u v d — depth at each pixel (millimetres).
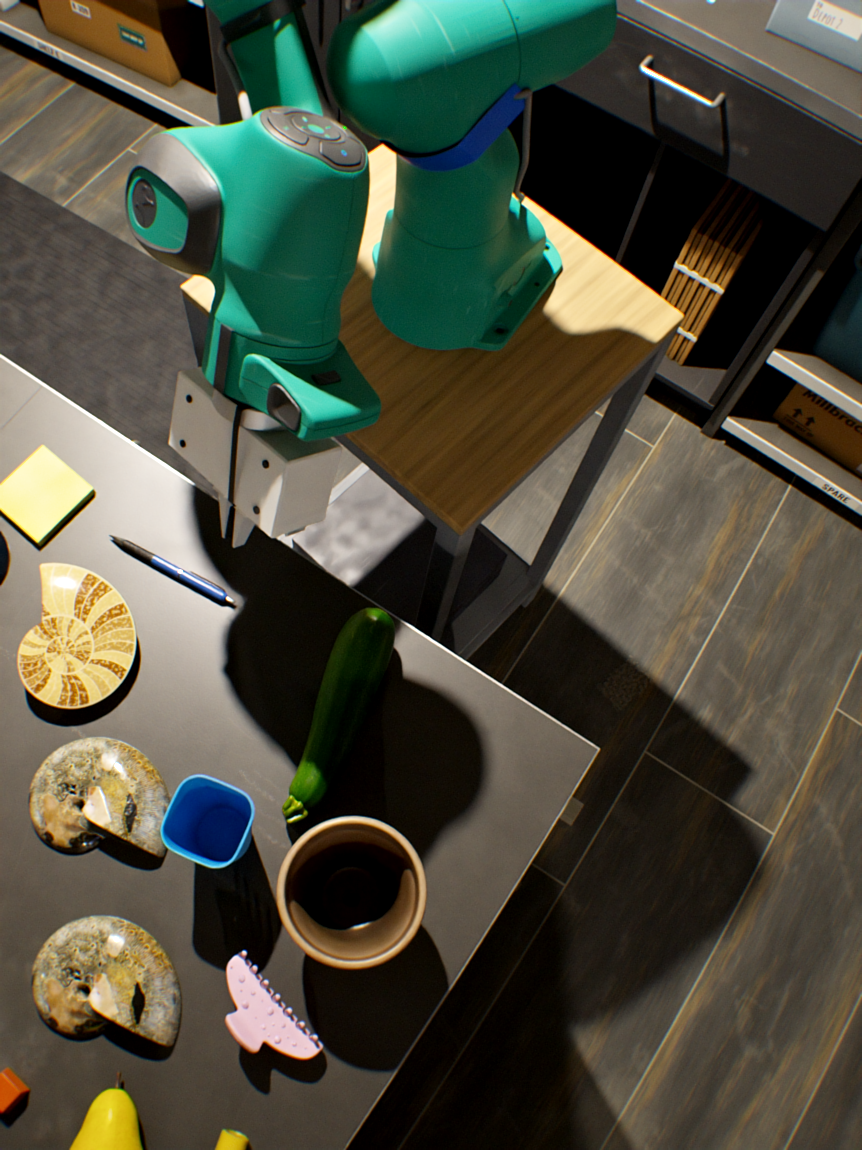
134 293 2095
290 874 706
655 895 1690
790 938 1674
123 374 2012
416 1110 1524
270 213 538
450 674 863
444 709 851
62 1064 714
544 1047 1578
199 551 890
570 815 926
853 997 1638
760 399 1994
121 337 2048
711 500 2006
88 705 811
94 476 911
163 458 1943
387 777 825
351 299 997
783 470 2049
